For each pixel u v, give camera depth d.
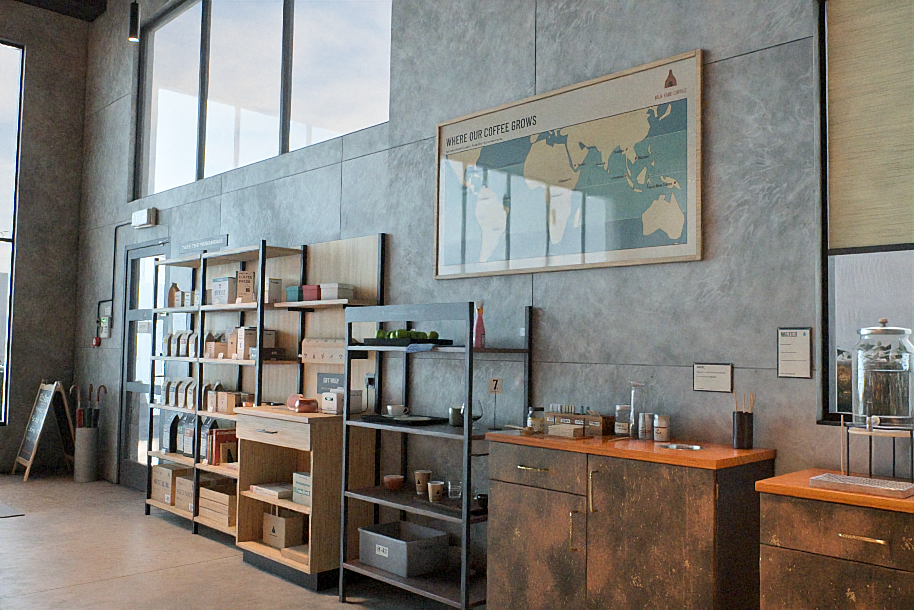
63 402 7.431
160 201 6.748
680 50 3.184
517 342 3.741
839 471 2.635
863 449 2.613
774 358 2.846
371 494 3.900
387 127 4.536
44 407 7.396
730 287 2.982
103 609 3.764
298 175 5.192
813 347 2.748
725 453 2.678
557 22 3.658
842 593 2.218
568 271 3.542
